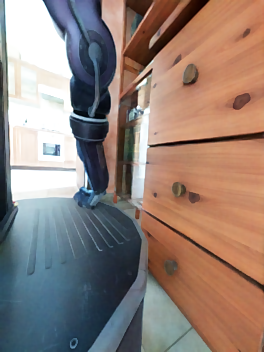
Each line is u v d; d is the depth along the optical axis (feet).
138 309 0.566
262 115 0.710
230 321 0.837
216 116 0.918
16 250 0.714
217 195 0.910
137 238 0.938
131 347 0.541
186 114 1.136
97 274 0.614
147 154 1.638
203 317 0.994
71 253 0.731
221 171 0.888
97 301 0.498
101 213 1.299
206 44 0.984
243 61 0.785
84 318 0.441
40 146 10.811
